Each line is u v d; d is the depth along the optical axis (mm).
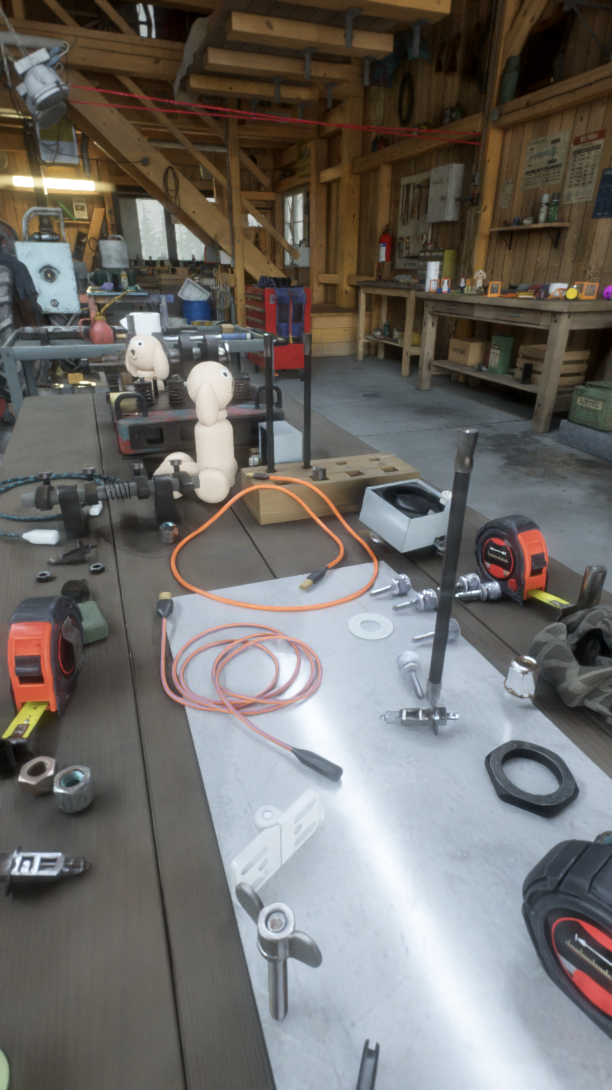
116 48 6019
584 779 351
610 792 343
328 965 258
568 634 465
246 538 659
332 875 295
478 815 327
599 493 3015
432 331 5226
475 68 5046
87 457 929
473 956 262
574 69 4210
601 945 225
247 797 337
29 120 7149
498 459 3535
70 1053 233
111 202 9240
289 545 644
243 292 7501
